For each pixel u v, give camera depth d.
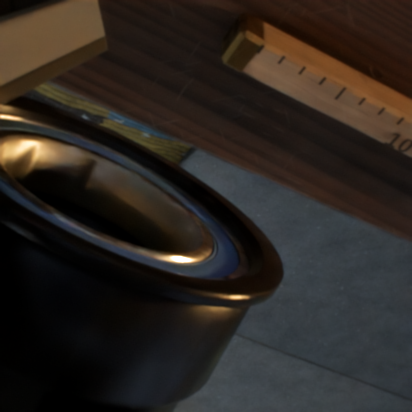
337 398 1.792
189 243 0.115
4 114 0.119
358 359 1.714
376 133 0.424
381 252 1.535
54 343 0.093
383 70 0.424
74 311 0.092
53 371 0.094
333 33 0.411
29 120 0.121
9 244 0.091
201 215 0.120
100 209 0.123
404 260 1.546
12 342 0.094
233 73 0.425
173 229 0.119
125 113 0.440
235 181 1.437
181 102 0.436
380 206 0.477
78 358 0.094
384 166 0.460
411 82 0.428
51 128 0.123
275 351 1.702
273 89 0.431
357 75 0.418
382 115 0.418
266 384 1.765
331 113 0.417
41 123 0.123
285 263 1.553
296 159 0.458
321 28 0.410
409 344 1.685
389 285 1.586
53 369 0.094
